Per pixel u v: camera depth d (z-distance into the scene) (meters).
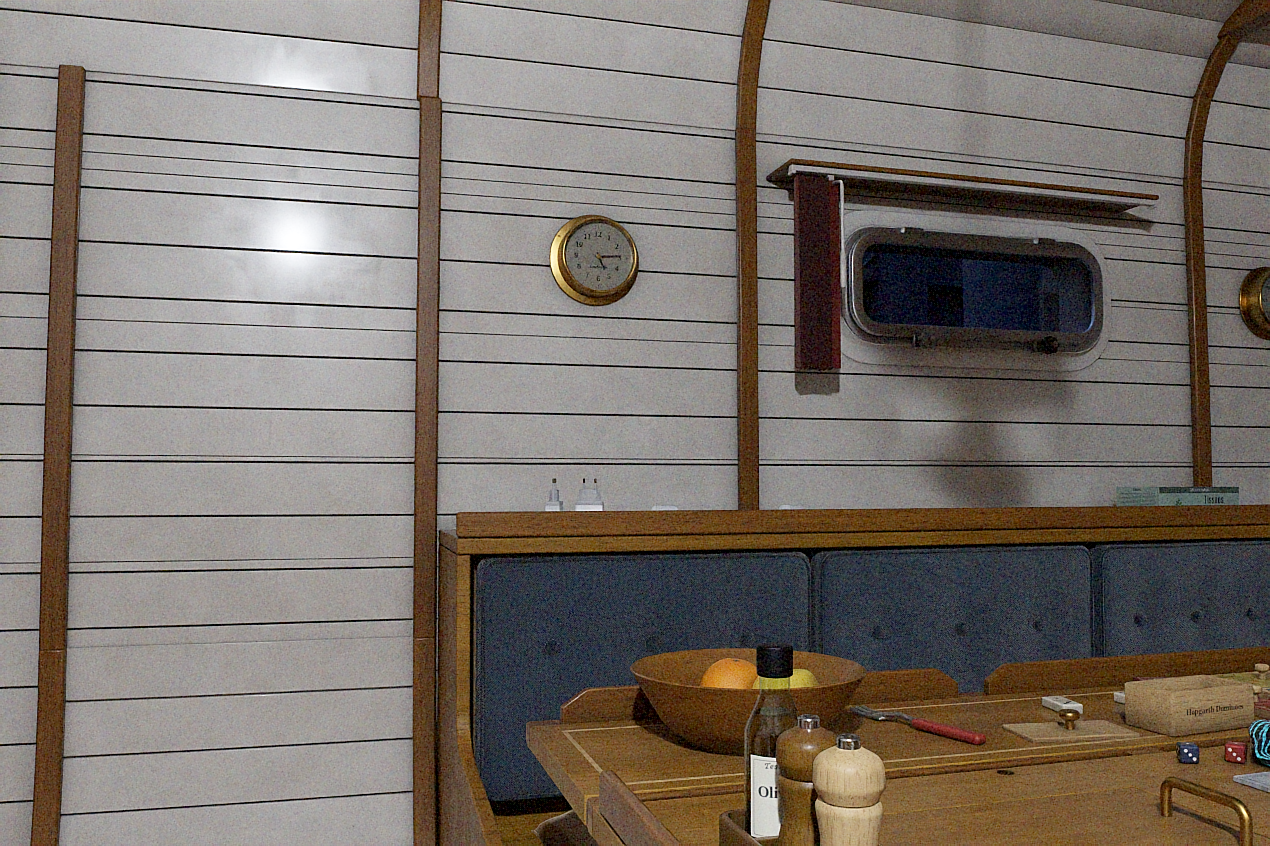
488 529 1.564
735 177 2.047
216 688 1.733
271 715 1.751
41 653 1.650
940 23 2.098
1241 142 2.386
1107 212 2.289
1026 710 1.222
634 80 1.987
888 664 1.744
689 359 2.000
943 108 2.174
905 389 2.125
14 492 1.670
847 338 2.086
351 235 1.840
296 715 1.762
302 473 1.795
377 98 1.865
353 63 1.846
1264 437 2.377
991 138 2.206
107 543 1.704
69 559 1.687
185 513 1.740
